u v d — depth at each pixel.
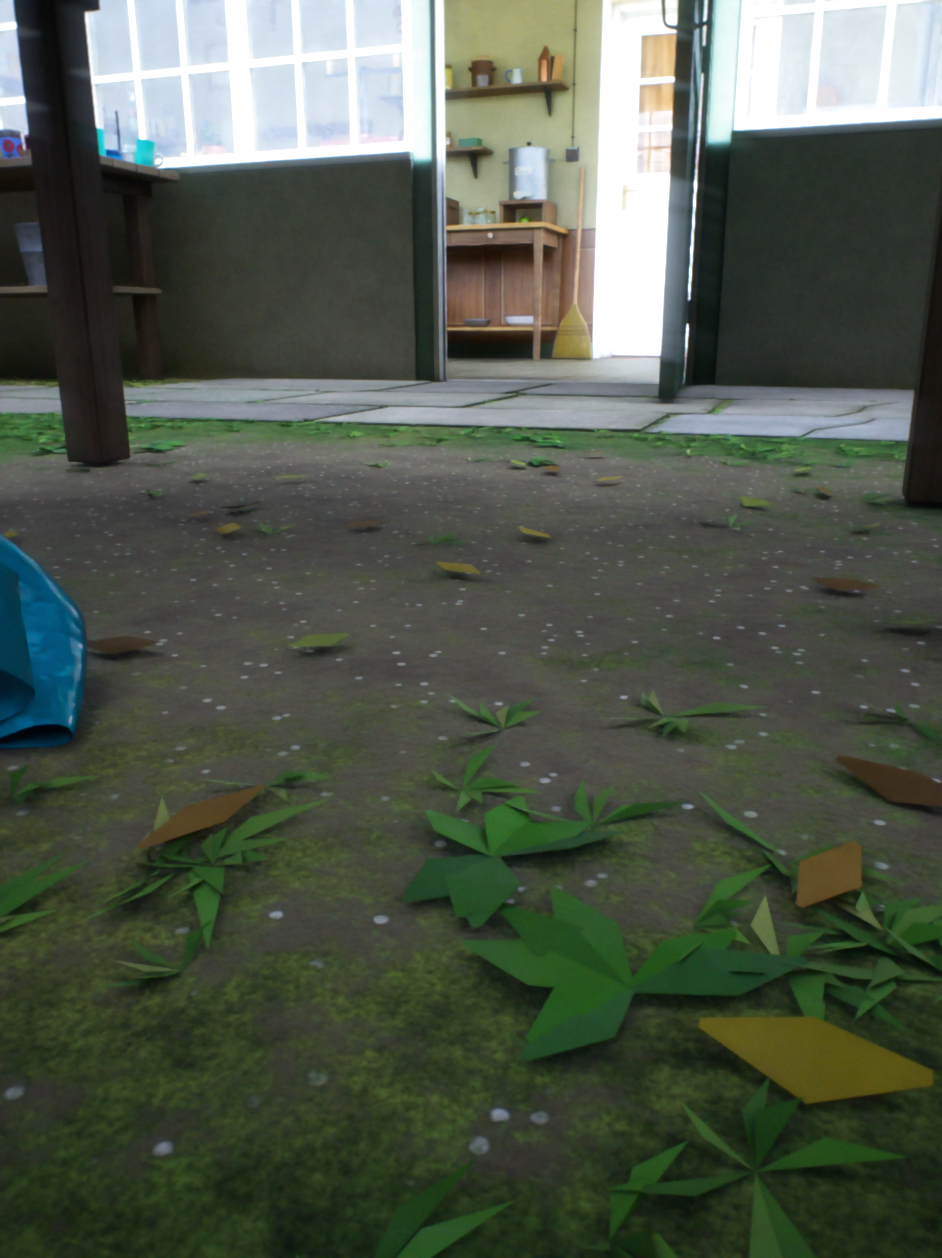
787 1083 0.274
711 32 3.211
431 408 2.528
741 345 3.451
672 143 2.485
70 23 1.370
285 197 3.848
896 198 3.171
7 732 0.495
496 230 5.967
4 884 0.371
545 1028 0.294
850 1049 0.281
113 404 1.531
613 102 6.284
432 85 3.548
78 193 1.417
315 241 3.859
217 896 0.363
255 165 3.842
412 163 3.663
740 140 3.273
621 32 6.215
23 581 0.562
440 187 3.672
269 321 4.019
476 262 6.599
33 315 4.389
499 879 0.372
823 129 3.176
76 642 0.560
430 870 0.378
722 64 3.240
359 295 3.861
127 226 3.905
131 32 3.917
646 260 6.585
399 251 3.759
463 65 6.273
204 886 0.373
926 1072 0.271
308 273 3.905
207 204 3.965
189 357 4.188
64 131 1.384
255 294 4.006
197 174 3.943
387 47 3.610
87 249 1.445
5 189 4.114
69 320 1.469
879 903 0.358
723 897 0.366
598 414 2.319
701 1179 0.244
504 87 6.045
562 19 6.009
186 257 4.061
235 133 3.887
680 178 2.504
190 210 3.996
